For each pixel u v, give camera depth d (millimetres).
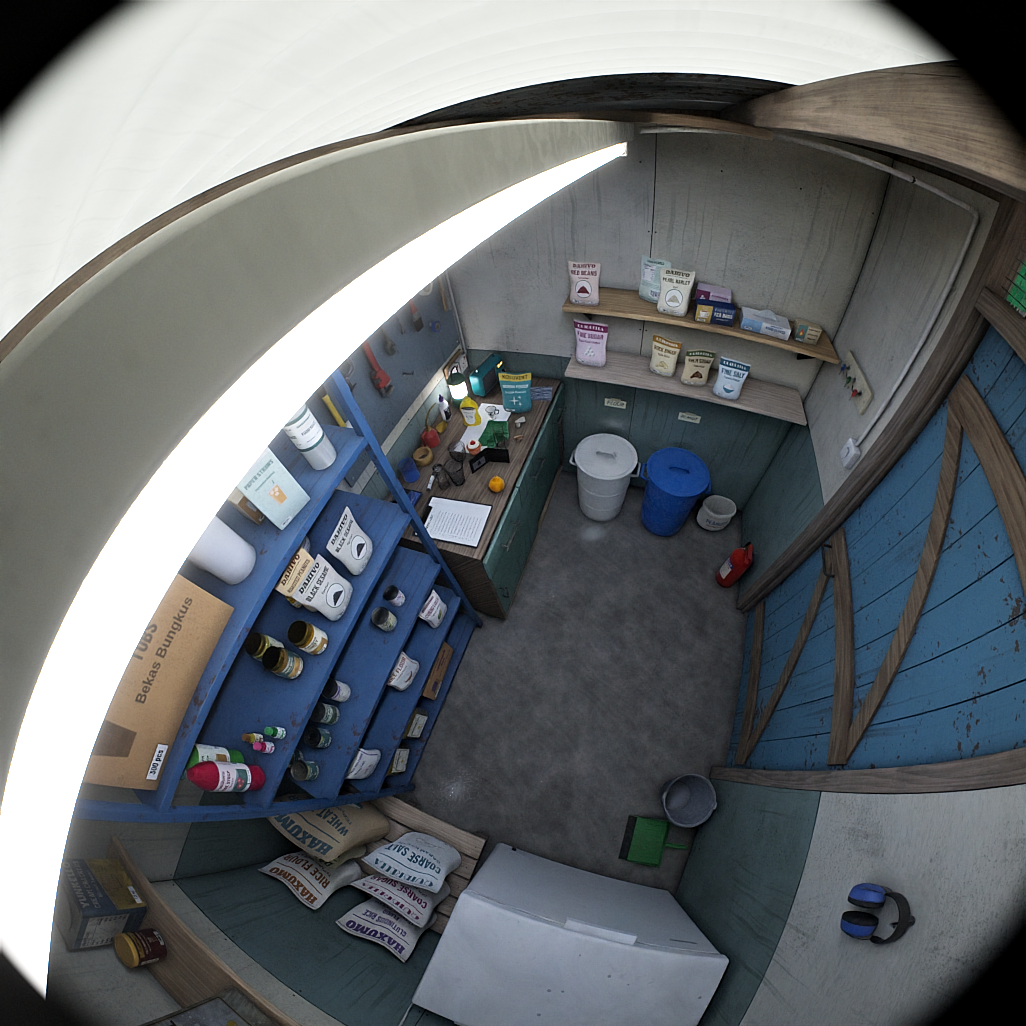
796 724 1129
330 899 1228
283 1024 310
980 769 273
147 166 110
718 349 1571
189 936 415
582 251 1428
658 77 318
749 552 1807
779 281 1167
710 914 928
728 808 1266
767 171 829
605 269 1466
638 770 1702
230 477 98
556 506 2674
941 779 360
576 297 1427
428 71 183
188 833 875
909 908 242
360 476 1592
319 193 75
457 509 1687
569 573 2383
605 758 1766
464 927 822
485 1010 633
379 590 1513
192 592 594
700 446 2123
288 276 79
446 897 1324
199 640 616
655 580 2269
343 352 129
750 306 1323
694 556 2312
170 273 51
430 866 1229
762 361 1510
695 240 1194
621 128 414
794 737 1109
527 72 269
